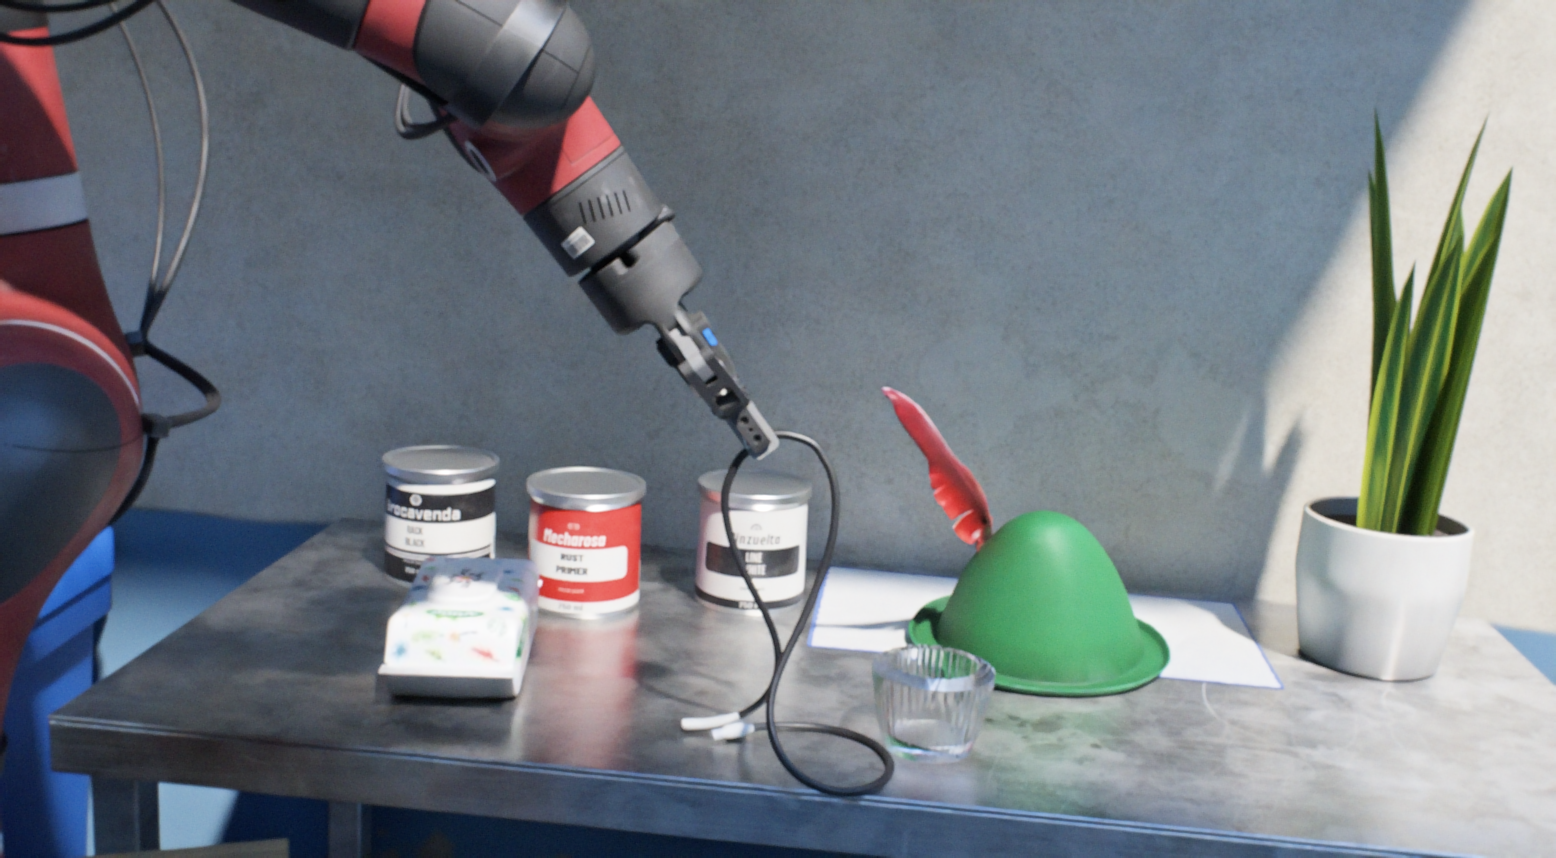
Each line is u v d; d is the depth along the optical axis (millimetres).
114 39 1562
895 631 1393
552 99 874
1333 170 1488
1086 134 1501
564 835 1701
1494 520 1544
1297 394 1535
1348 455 1543
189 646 1245
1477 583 1559
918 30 1494
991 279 1537
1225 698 1286
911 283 1545
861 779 1084
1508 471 1533
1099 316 1536
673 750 1110
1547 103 1459
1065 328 1541
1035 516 1304
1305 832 1048
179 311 1616
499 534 1610
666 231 1024
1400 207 1490
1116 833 1048
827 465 1081
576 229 996
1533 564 1550
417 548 1412
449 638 1153
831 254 1546
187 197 1590
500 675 1138
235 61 1557
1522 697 1336
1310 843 1038
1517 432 1525
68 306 965
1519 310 1500
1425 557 1313
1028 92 1497
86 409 837
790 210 1540
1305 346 1525
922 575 1566
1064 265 1528
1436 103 1468
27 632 841
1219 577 1580
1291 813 1076
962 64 1497
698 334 1023
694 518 1614
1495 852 1038
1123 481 1568
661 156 1540
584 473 1430
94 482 838
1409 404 1331
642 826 1076
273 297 1604
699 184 1543
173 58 1561
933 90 1505
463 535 1420
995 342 1550
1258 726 1230
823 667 1294
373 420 1622
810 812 1064
